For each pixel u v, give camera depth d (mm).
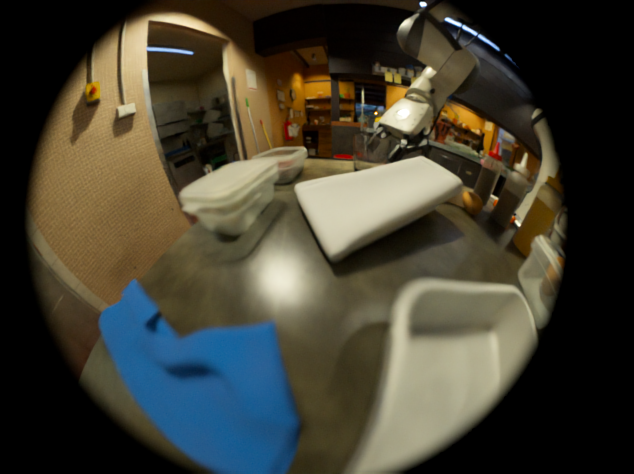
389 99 2327
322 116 3224
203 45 863
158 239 765
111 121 256
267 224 186
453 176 125
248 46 884
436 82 119
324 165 387
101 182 321
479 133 1422
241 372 55
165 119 1414
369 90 4056
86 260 245
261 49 982
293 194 249
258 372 58
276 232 172
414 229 156
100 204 337
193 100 2181
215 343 69
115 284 418
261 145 1826
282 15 579
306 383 55
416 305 63
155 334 64
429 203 119
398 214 118
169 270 127
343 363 63
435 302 58
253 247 154
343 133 1580
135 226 585
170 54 699
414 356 53
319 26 653
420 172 155
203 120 2677
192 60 1135
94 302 240
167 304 94
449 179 124
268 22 670
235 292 111
